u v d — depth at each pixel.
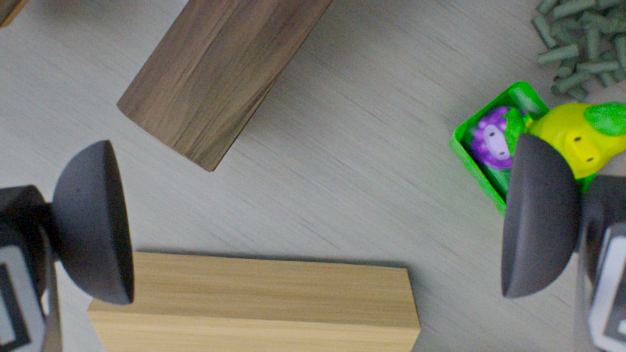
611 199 0.074
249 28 0.244
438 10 0.342
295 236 0.332
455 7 0.343
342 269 0.318
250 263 0.314
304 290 0.297
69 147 0.322
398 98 0.339
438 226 0.339
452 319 0.338
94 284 0.075
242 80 0.245
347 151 0.335
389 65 0.339
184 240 0.326
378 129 0.337
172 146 0.244
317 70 0.335
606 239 0.058
